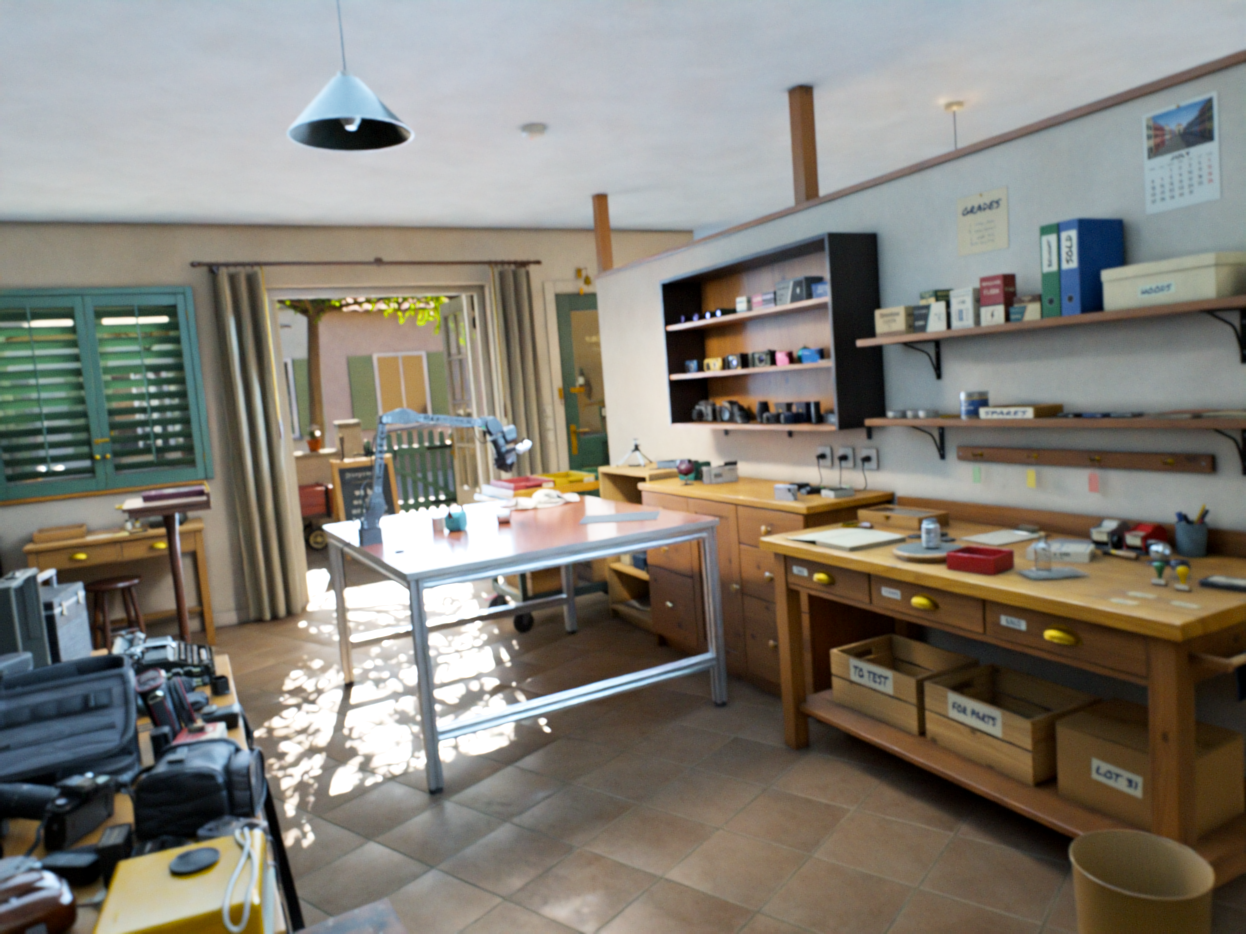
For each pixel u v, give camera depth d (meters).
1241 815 2.188
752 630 3.700
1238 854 2.061
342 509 7.824
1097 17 3.242
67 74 3.028
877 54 3.449
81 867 1.674
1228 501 2.372
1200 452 2.423
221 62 3.028
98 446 5.292
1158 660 1.912
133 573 5.437
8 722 2.058
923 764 2.620
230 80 3.197
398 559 3.194
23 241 5.101
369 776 3.217
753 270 4.131
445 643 4.888
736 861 2.464
